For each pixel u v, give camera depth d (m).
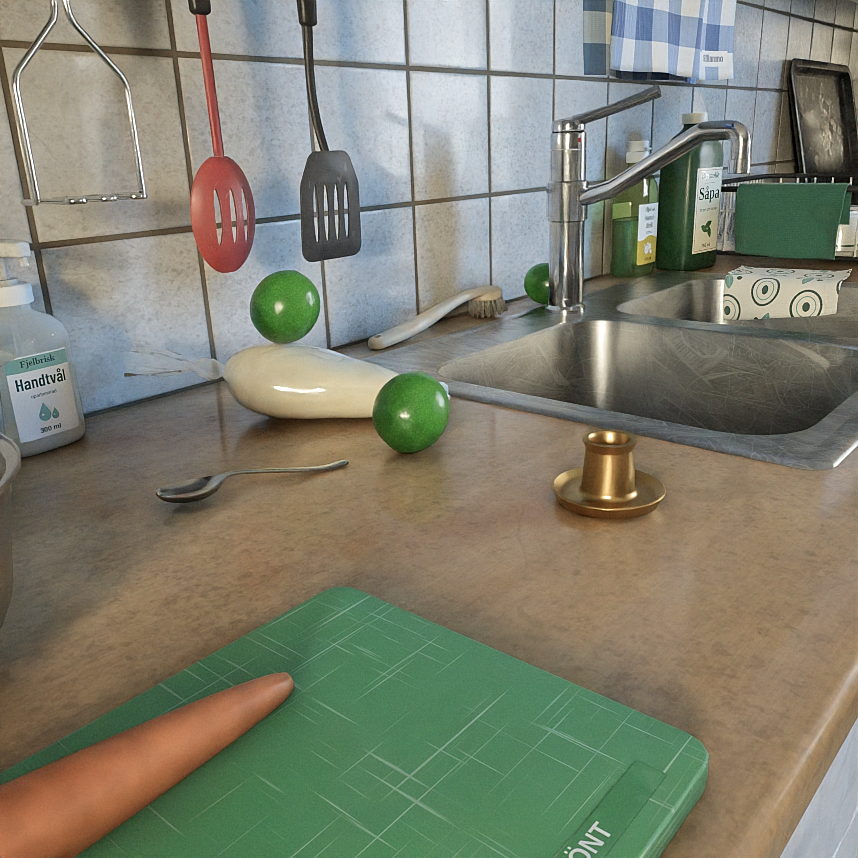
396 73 0.914
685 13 0.723
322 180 0.756
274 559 0.449
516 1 1.046
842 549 0.433
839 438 0.579
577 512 0.487
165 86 0.712
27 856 0.231
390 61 0.904
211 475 0.572
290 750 0.287
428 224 1.000
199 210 0.674
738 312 1.244
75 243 0.681
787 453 0.557
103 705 0.334
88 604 0.411
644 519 0.477
